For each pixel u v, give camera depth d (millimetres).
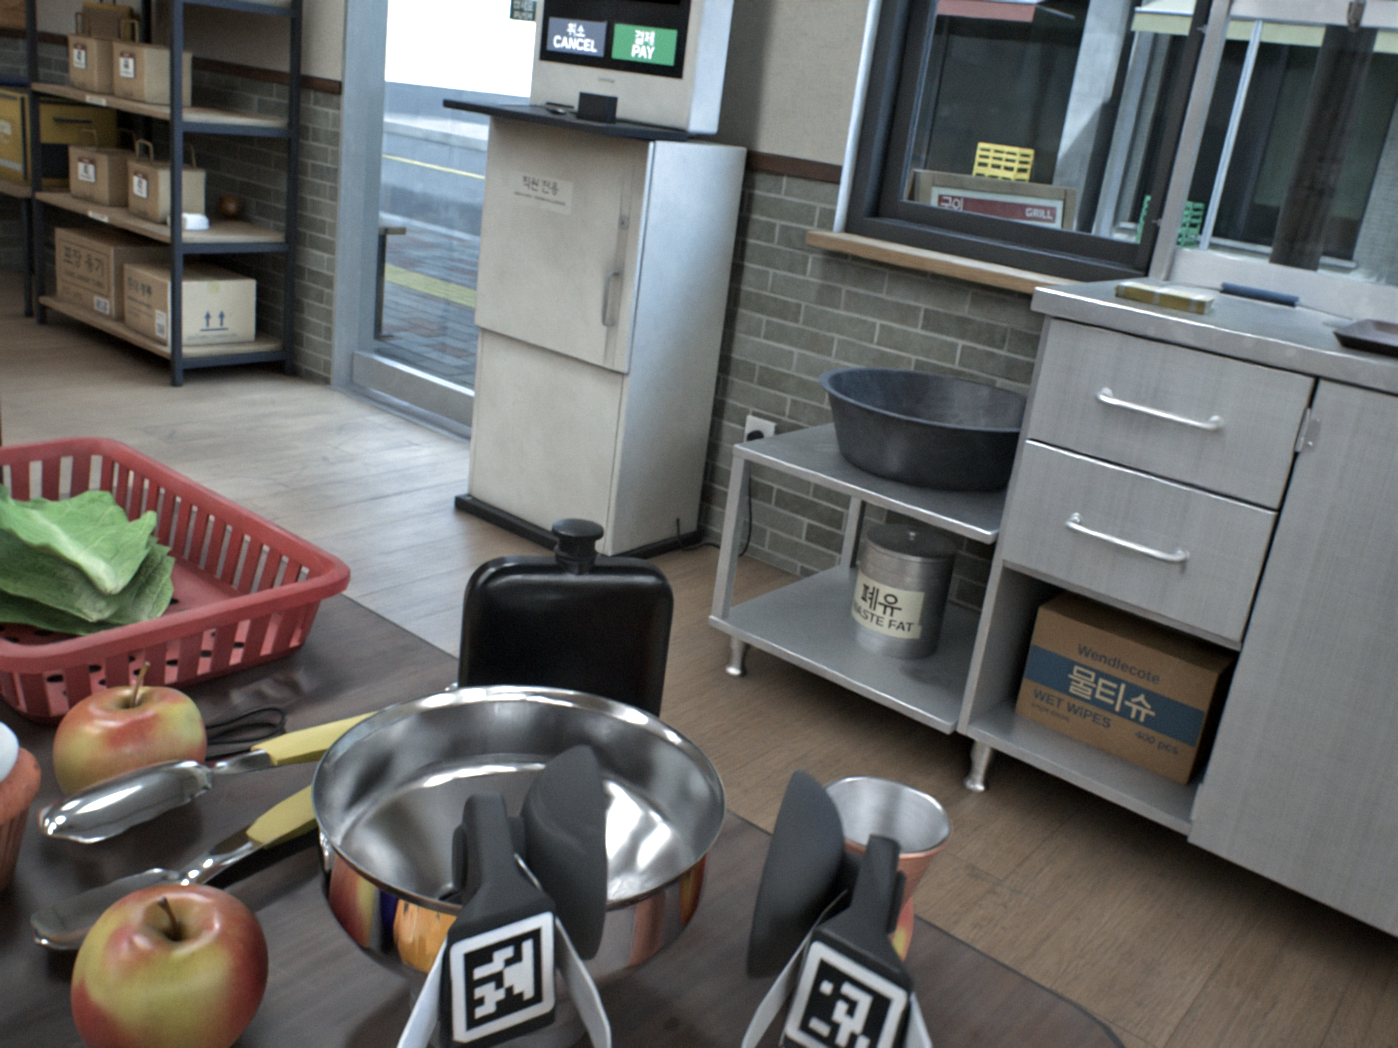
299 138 3808
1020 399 2290
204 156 4154
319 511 2869
